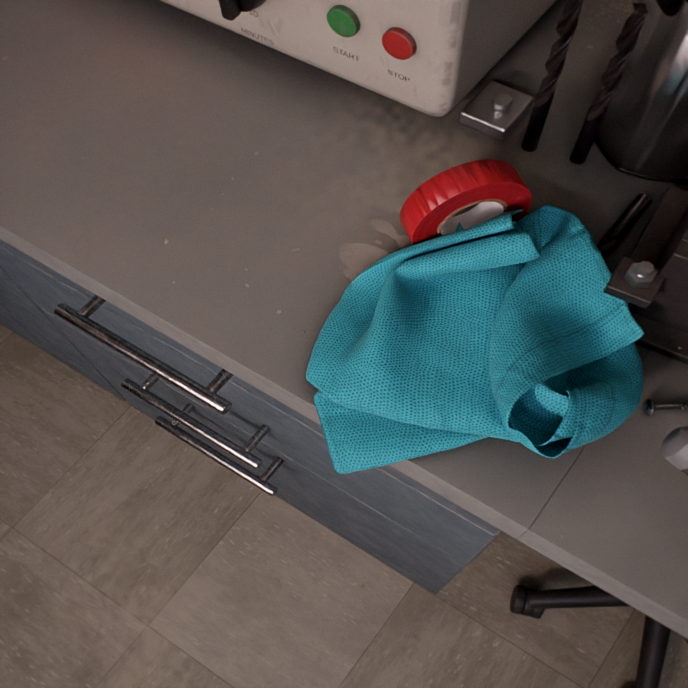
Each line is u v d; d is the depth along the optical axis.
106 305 0.687
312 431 0.643
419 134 0.524
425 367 0.420
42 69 0.569
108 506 1.317
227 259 0.483
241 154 0.523
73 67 0.569
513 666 1.173
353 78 0.518
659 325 0.440
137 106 0.547
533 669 1.170
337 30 0.479
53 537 1.296
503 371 0.394
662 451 0.356
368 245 0.483
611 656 1.173
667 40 0.408
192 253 0.486
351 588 1.236
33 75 0.566
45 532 1.300
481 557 1.250
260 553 1.269
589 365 0.417
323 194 0.504
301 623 1.215
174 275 0.479
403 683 1.168
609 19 0.568
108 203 0.508
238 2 0.493
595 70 0.545
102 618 1.231
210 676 1.185
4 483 1.344
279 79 0.554
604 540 0.393
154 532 1.292
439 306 0.441
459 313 0.436
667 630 1.094
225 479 1.330
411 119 0.531
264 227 0.493
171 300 0.471
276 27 0.519
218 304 0.468
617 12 0.571
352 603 1.226
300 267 0.478
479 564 1.245
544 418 0.395
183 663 1.195
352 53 0.497
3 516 1.316
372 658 1.187
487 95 0.522
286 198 0.504
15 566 1.276
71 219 0.503
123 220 0.501
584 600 1.128
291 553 1.266
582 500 0.403
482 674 1.169
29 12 0.599
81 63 0.570
